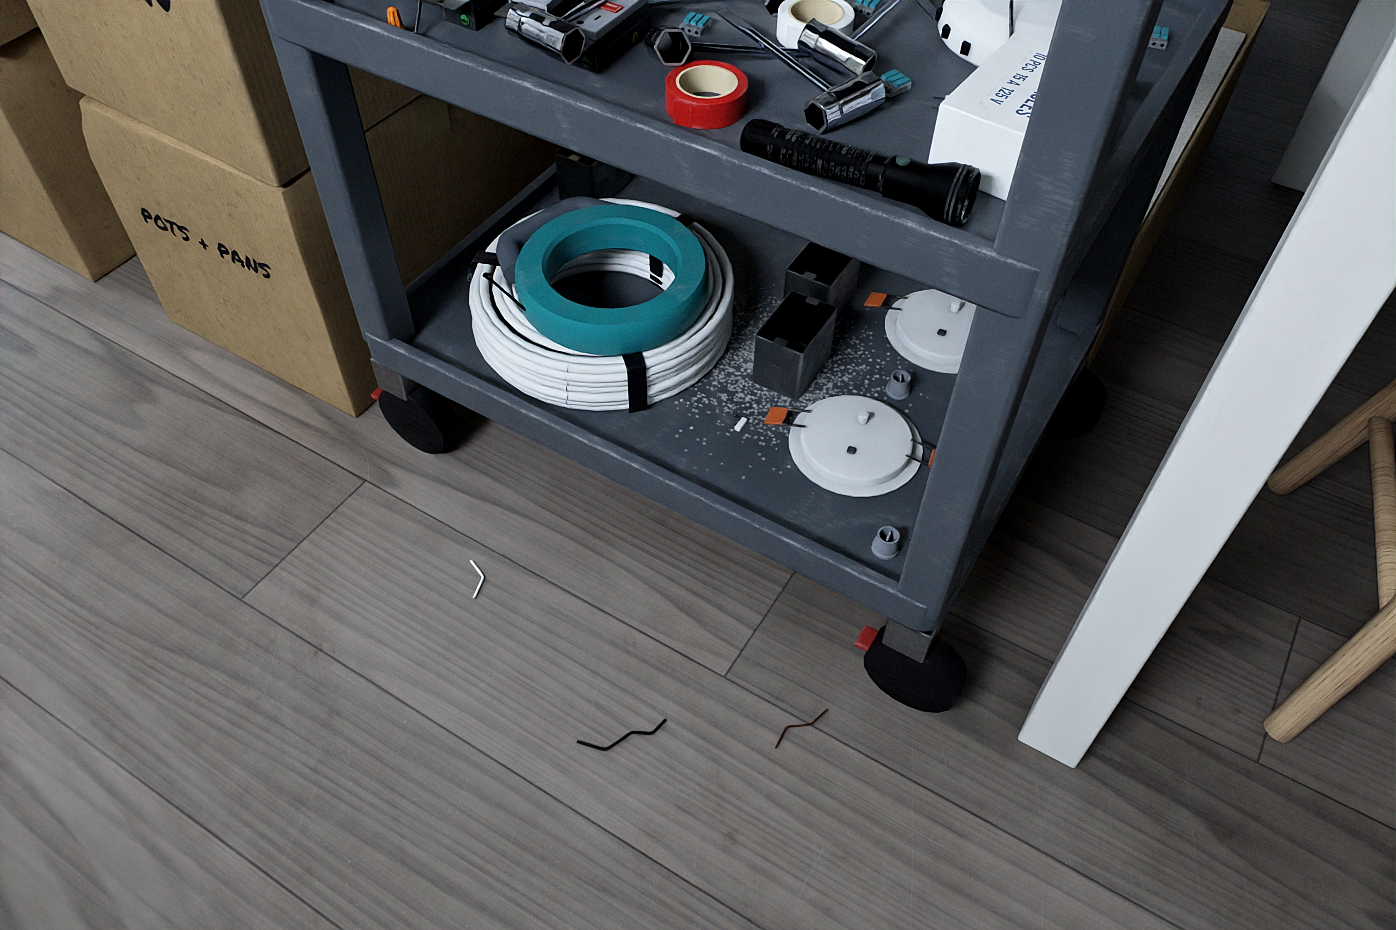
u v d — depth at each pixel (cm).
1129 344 131.6
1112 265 102.7
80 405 123.4
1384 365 129.7
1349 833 92.8
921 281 64.9
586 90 75.3
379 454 119.2
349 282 102.0
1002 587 108.7
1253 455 64.0
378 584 108.2
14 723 98.2
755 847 91.5
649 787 94.8
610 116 69.5
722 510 93.2
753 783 95.2
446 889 89.0
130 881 89.2
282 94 94.7
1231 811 93.9
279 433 121.0
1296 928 87.7
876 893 89.2
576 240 106.3
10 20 114.1
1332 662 92.1
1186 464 67.1
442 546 111.3
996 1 77.0
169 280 124.5
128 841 91.3
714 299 104.6
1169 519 70.8
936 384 106.0
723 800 94.1
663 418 102.8
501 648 103.6
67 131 125.4
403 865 90.3
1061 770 96.2
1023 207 58.0
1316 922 88.0
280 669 102.0
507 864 90.4
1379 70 47.3
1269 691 101.5
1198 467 66.7
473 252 117.0
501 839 91.7
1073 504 115.6
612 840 91.8
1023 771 96.1
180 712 99.0
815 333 107.4
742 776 95.6
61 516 113.3
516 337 100.9
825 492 97.2
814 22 75.2
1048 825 93.0
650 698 100.4
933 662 93.3
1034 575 109.7
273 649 103.3
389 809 93.3
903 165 65.1
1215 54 145.6
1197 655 103.9
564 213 108.4
